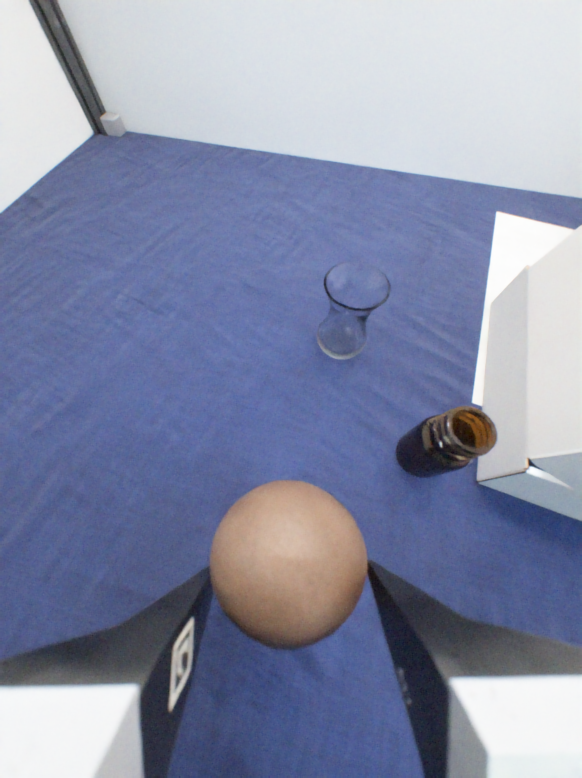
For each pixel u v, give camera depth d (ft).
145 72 1.550
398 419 0.962
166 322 1.133
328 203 1.516
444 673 0.195
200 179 1.598
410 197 1.554
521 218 1.481
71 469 0.868
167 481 0.857
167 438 0.918
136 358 1.053
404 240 1.388
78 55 1.533
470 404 0.992
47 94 1.513
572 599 0.742
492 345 1.059
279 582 0.272
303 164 1.689
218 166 1.663
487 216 1.488
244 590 0.275
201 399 0.983
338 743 0.617
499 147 1.474
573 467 0.615
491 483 0.825
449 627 0.238
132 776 0.176
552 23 1.117
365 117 1.496
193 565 0.761
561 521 0.826
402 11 1.176
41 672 0.200
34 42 1.409
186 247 1.337
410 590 0.301
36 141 1.512
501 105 1.342
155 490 0.845
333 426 0.946
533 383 0.772
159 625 0.247
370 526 0.811
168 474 0.867
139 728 0.185
